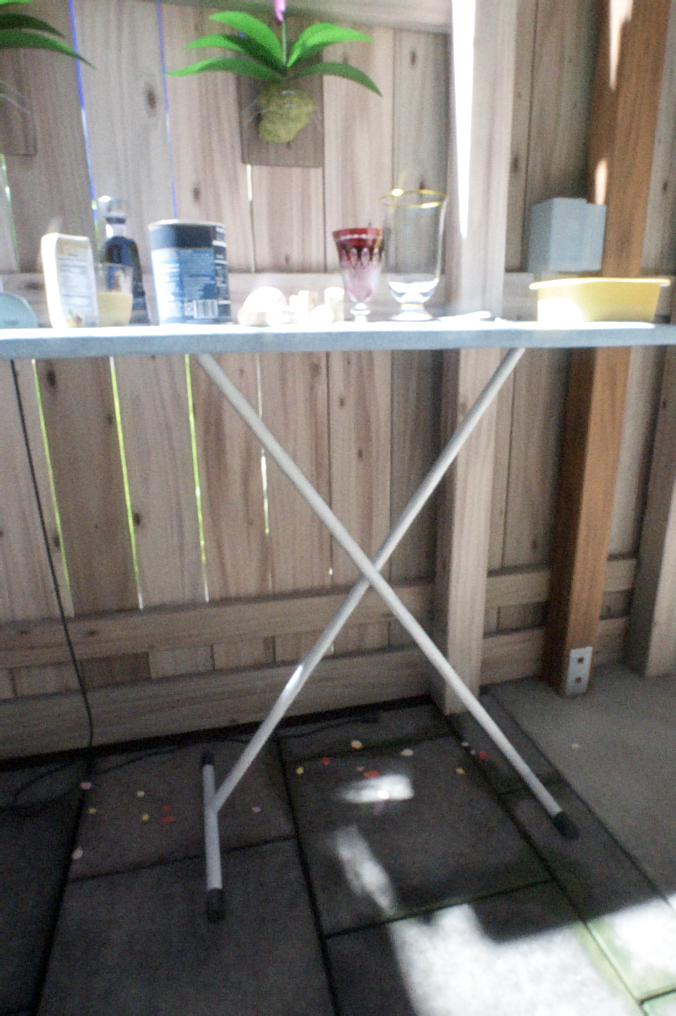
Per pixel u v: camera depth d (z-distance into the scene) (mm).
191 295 678
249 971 838
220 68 972
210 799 1125
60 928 903
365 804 1142
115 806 1144
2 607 1210
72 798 1170
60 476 1167
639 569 1515
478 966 839
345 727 1371
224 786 1094
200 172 1078
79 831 1085
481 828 1079
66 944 879
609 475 1322
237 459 1242
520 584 1454
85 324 688
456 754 1275
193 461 1221
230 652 1361
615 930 886
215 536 1276
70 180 1033
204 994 809
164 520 1240
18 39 900
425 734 1342
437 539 1354
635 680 1529
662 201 1307
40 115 997
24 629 1198
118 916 922
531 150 1208
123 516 1218
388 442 1311
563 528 1398
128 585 1260
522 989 807
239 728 1400
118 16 984
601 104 1146
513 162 1206
